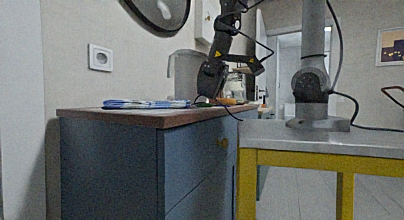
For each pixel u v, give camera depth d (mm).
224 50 528
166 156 296
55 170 479
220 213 571
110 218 370
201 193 422
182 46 1024
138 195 325
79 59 525
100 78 584
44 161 449
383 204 1434
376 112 2386
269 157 273
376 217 1273
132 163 330
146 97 778
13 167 401
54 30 469
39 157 440
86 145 407
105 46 597
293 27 2812
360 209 1360
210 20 1218
